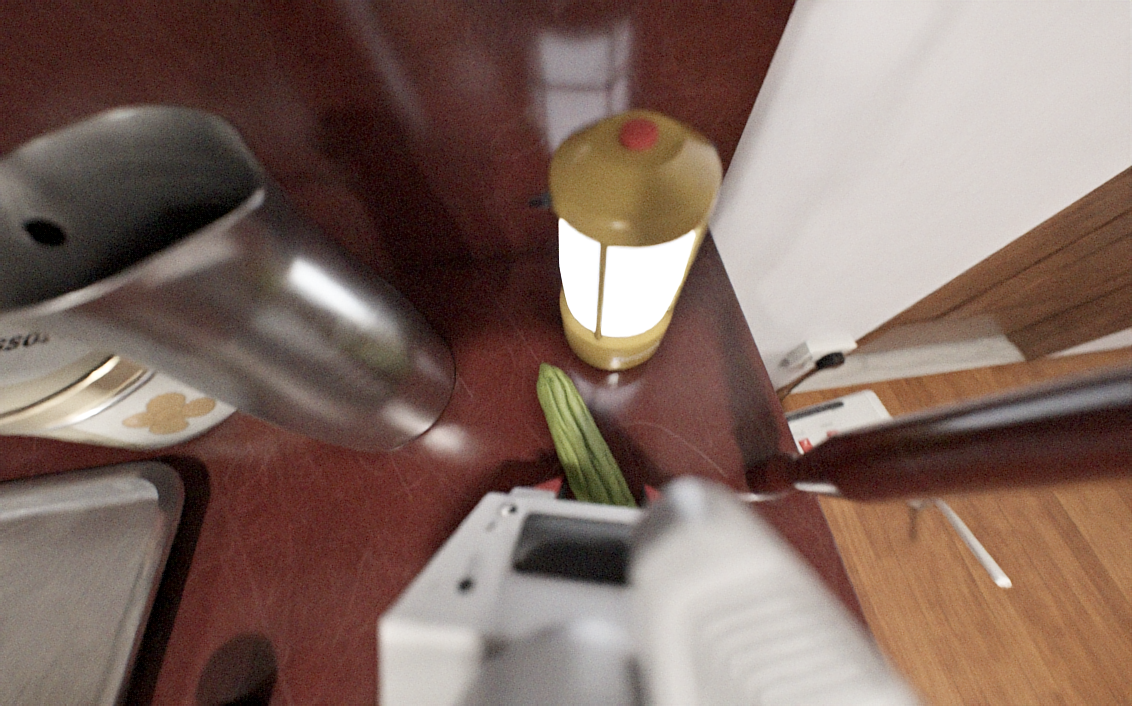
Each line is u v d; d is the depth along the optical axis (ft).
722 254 1.414
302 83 0.645
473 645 0.308
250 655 0.700
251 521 0.808
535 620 0.328
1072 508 3.258
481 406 0.910
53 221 0.444
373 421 0.704
